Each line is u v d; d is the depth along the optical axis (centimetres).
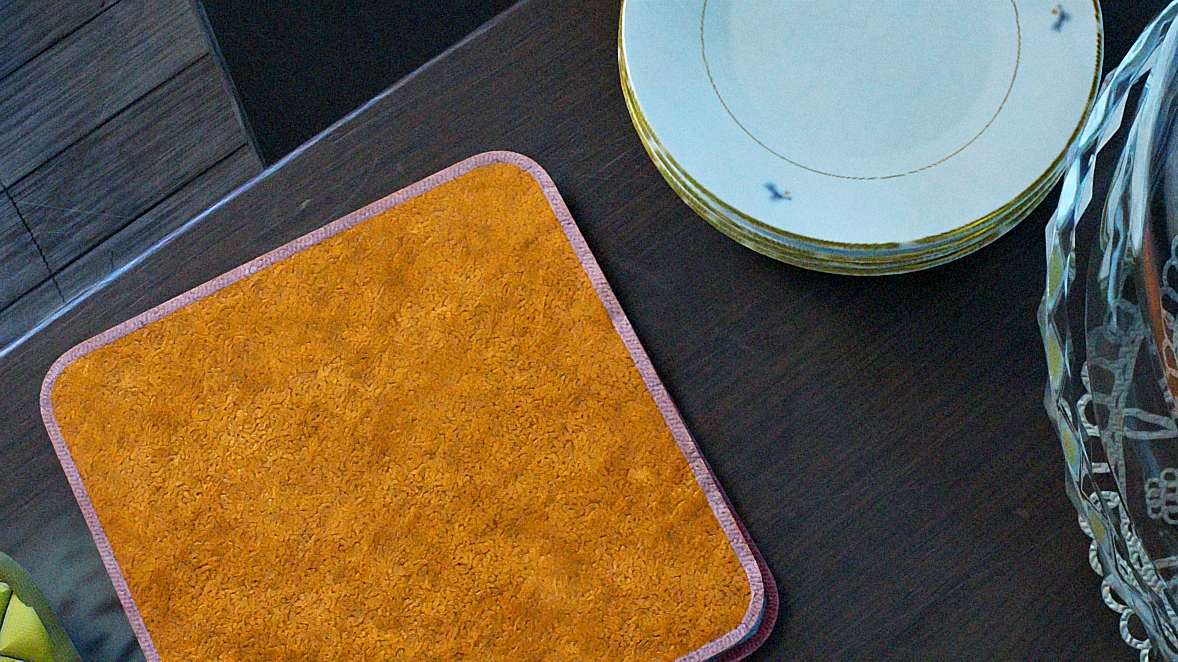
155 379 81.6
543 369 81.2
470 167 83.7
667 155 80.1
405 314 82.0
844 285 82.2
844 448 80.3
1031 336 81.3
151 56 188.6
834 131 81.1
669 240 83.0
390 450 80.5
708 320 82.0
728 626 78.1
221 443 80.8
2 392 82.2
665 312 82.2
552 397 80.8
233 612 78.9
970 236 79.4
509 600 78.7
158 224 183.9
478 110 84.9
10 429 81.8
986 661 77.8
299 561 79.4
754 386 81.2
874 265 80.0
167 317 82.4
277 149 168.0
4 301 182.4
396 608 78.7
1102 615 78.1
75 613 79.5
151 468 80.6
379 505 79.9
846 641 78.2
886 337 81.5
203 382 81.5
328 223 83.7
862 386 81.0
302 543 79.6
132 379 81.7
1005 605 78.4
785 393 81.1
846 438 80.5
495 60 85.5
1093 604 78.3
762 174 80.1
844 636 78.3
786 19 82.5
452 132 84.6
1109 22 85.0
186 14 189.6
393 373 81.3
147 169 185.4
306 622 78.7
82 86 188.0
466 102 85.0
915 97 81.4
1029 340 81.3
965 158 80.2
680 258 82.8
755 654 78.2
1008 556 78.9
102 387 81.6
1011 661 77.8
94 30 189.6
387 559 79.3
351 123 84.9
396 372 81.3
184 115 186.8
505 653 78.1
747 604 78.3
